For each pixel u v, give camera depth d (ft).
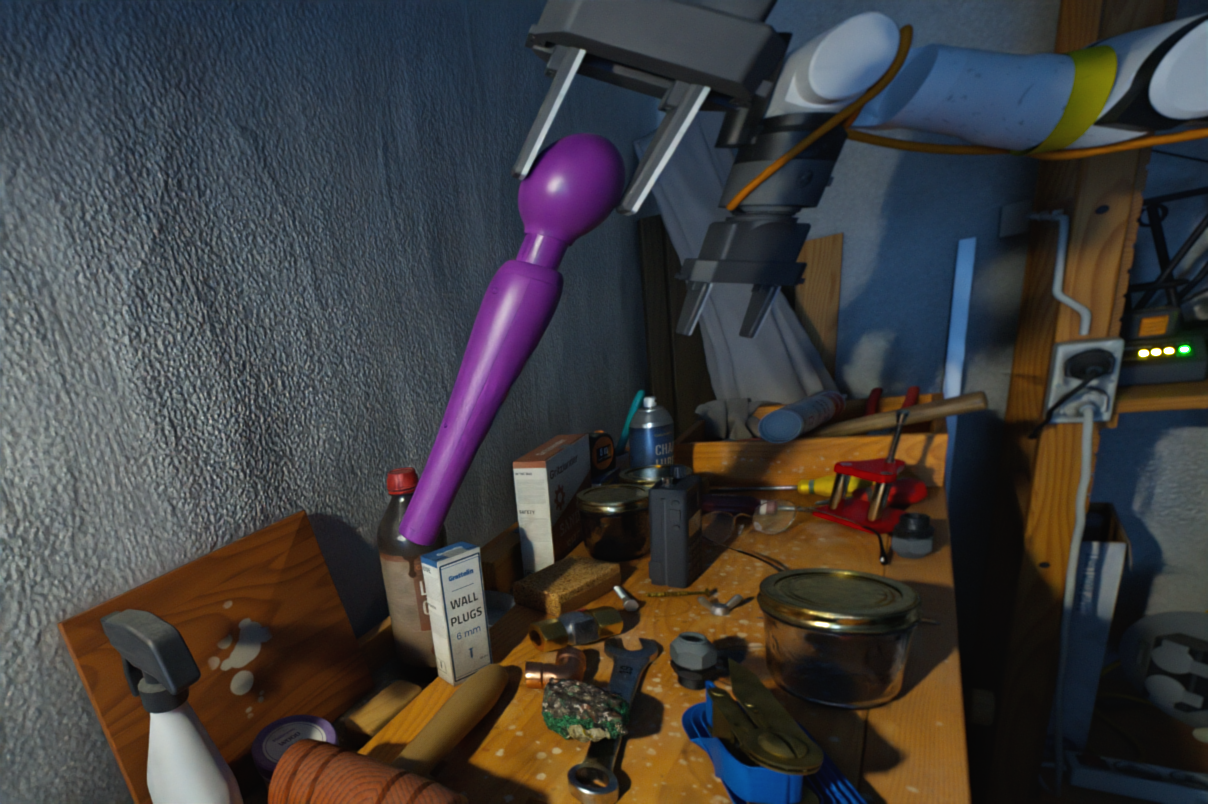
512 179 3.116
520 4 3.052
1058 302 2.669
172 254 1.721
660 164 1.032
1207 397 2.454
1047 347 3.587
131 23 1.587
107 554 1.639
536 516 2.543
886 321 4.151
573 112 3.601
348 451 2.326
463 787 1.422
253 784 1.773
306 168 2.077
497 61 2.931
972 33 3.511
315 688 1.990
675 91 1.002
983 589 4.128
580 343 3.875
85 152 1.526
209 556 1.836
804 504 2.567
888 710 1.369
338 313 2.236
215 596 1.821
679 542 2.056
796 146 1.873
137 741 1.583
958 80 1.751
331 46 2.119
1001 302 3.765
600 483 2.906
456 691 1.649
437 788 1.147
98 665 1.559
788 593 1.446
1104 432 3.645
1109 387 2.544
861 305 4.213
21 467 1.466
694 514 2.071
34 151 1.440
